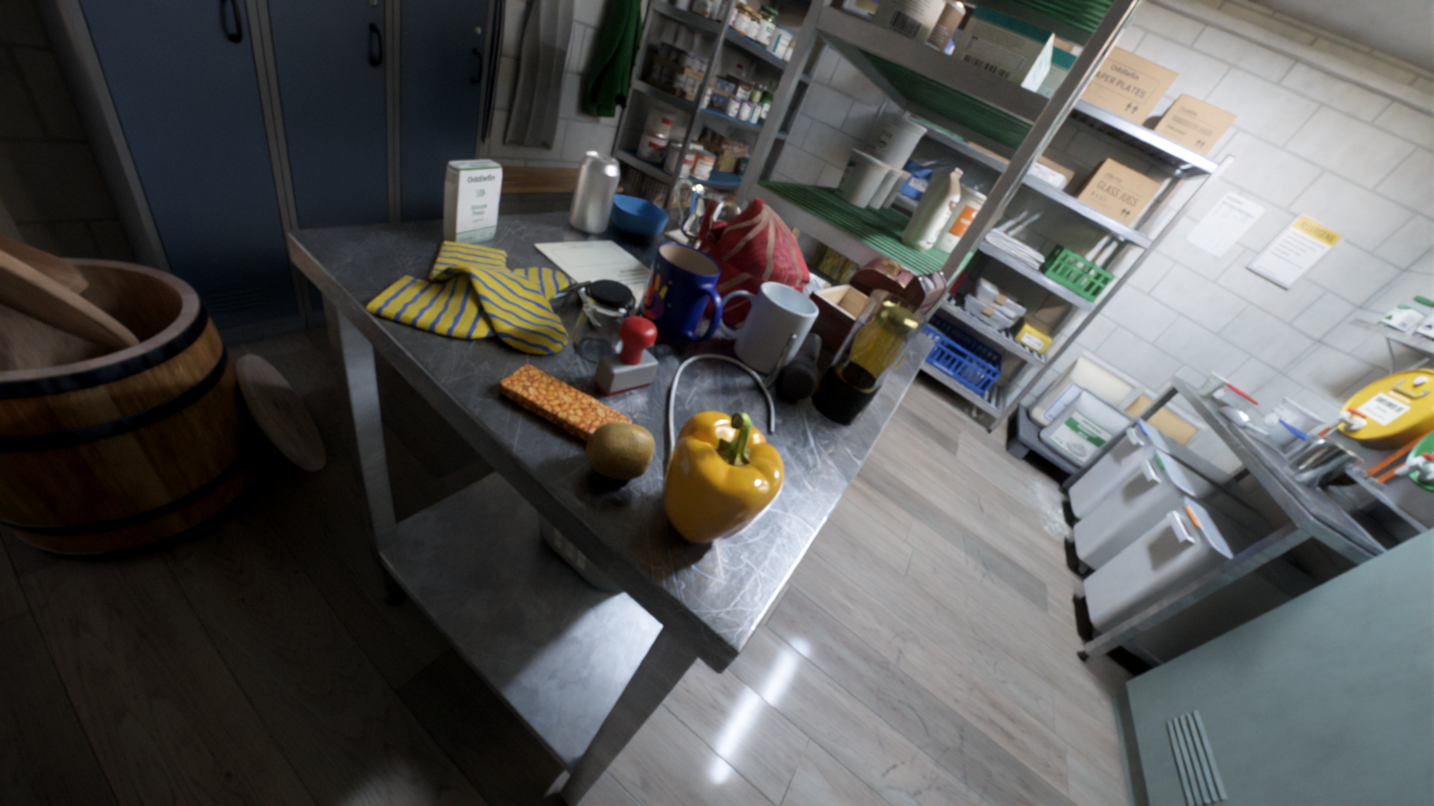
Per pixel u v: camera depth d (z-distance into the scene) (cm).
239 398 92.2
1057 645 163.5
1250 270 228.2
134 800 61.4
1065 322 281.3
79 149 108.3
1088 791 121.5
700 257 58.9
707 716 104.3
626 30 209.5
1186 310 249.1
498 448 37.5
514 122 207.6
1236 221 224.4
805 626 133.1
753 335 59.4
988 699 134.7
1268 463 137.1
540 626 84.2
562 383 43.3
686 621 32.4
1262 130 207.3
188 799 63.8
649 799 87.7
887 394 70.8
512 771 83.1
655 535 36.0
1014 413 311.5
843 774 104.2
